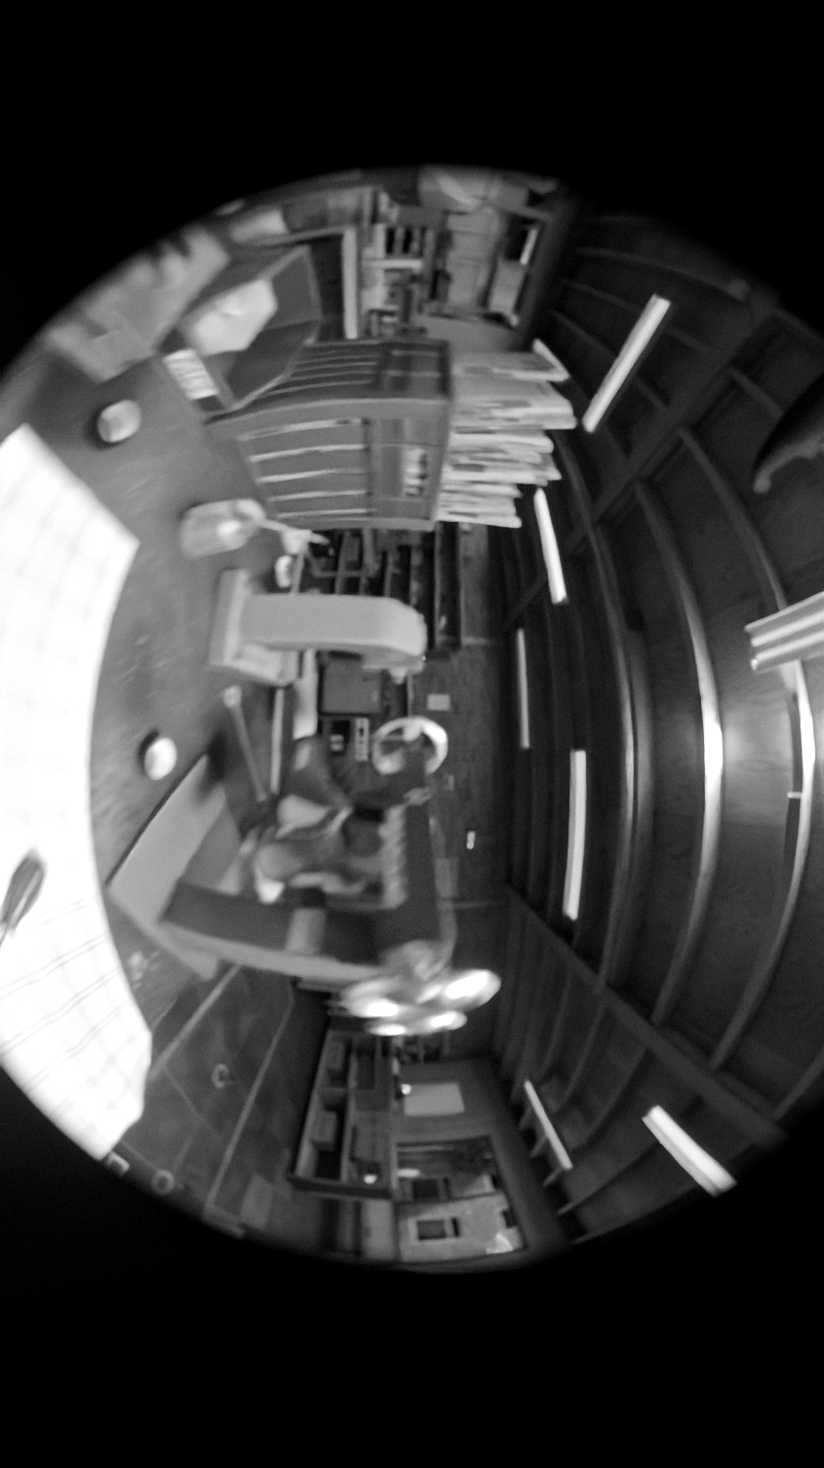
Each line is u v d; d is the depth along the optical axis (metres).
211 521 0.300
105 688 0.209
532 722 3.676
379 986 0.165
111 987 0.120
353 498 0.468
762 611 0.936
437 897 0.266
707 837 1.185
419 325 2.106
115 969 0.139
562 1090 1.647
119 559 0.195
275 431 0.305
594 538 1.958
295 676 0.687
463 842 4.234
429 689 4.473
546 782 3.591
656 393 0.990
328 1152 0.826
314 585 3.344
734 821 1.120
